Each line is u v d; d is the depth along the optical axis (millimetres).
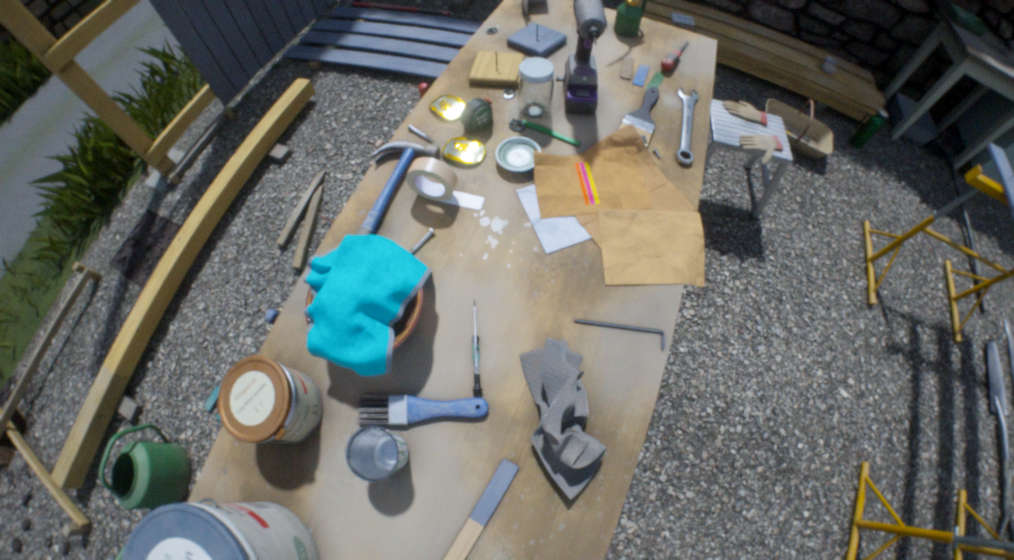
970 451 1171
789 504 1176
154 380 1384
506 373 642
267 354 654
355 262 579
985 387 1287
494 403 621
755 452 1266
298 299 700
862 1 1799
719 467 1256
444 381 637
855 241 1644
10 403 1192
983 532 1015
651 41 1033
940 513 1081
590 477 553
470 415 598
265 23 2055
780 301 1525
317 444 589
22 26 910
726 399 1359
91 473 1189
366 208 784
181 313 1522
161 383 1386
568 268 721
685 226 755
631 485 1246
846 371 1379
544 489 562
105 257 1670
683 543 1149
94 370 1396
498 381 637
